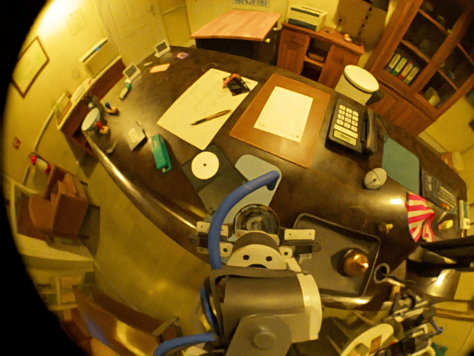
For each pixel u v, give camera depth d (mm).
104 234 848
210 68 595
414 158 515
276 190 405
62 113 541
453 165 1523
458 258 207
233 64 618
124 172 356
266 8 1193
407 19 697
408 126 1594
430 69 914
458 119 1280
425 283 283
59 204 378
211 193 366
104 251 762
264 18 1050
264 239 147
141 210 323
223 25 922
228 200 83
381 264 331
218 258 73
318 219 362
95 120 361
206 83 548
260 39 846
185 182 381
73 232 506
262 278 73
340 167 456
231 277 70
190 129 452
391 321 759
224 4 1518
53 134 498
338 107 523
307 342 715
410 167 491
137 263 846
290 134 480
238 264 115
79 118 743
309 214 365
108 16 591
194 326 62
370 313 854
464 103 1058
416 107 1332
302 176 430
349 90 1204
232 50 968
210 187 380
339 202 408
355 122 500
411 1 536
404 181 460
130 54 1292
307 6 1239
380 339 407
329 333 766
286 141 469
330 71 1600
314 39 1656
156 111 469
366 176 434
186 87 532
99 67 774
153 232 1026
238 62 628
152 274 843
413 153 530
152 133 429
